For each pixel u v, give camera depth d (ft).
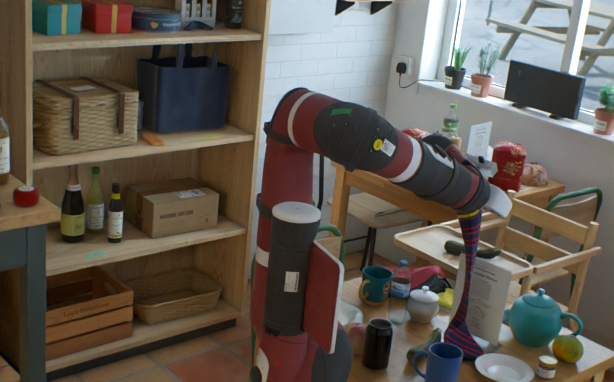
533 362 7.634
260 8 11.391
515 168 11.794
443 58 14.704
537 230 11.017
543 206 12.487
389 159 5.123
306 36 13.609
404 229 15.363
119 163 12.090
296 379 5.219
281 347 5.125
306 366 5.227
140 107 11.475
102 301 11.281
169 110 11.419
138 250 11.298
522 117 13.222
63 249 11.105
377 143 5.016
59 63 11.062
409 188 5.480
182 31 11.060
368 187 12.307
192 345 12.268
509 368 7.469
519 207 10.491
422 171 5.359
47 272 10.514
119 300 11.454
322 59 13.972
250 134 11.900
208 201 12.027
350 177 12.544
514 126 13.352
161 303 12.021
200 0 11.432
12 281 10.654
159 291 12.947
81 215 11.253
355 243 15.856
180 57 11.245
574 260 9.575
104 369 11.479
